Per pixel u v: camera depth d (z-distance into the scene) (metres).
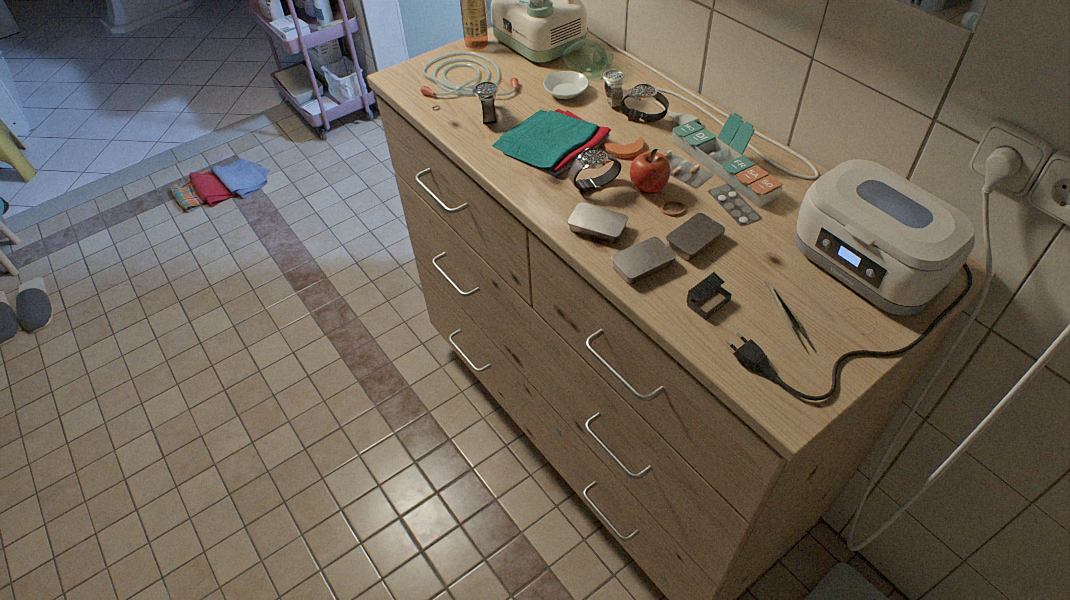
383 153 2.553
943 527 1.248
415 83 1.275
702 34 1.159
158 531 1.592
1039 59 0.752
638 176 1.012
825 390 0.802
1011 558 1.143
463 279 1.427
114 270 2.185
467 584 1.499
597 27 1.378
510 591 1.487
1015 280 0.906
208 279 2.145
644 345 0.922
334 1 2.488
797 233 0.935
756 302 0.895
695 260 0.949
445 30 2.743
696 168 1.071
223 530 1.593
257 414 1.806
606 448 1.125
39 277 2.159
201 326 2.016
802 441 0.758
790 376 0.816
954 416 1.105
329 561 1.539
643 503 1.208
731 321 0.875
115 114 2.806
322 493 1.652
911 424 1.194
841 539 1.534
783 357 0.835
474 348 1.613
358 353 1.934
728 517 0.964
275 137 2.648
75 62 3.127
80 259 2.227
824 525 1.561
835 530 1.545
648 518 1.224
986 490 1.121
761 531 1.022
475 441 1.737
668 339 0.860
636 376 0.987
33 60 3.167
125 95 2.905
